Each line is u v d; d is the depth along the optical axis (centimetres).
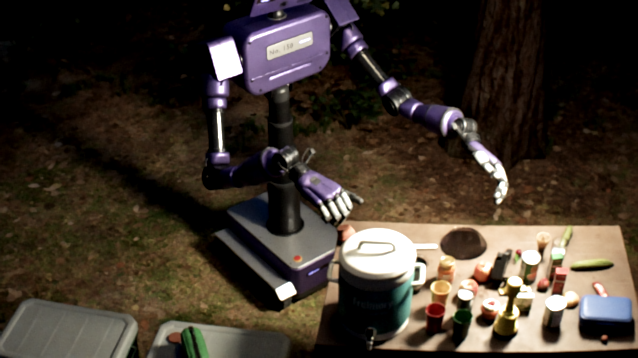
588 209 441.1
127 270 436.0
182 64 642.8
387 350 258.4
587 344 242.8
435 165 506.3
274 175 319.8
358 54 381.6
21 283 427.9
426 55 649.4
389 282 250.0
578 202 448.9
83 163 544.3
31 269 439.8
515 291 245.6
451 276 282.4
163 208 490.0
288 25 363.4
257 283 418.5
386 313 255.5
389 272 249.4
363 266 252.9
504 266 277.3
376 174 504.5
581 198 452.2
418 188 485.4
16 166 544.8
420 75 622.9
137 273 433.3
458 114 341.0
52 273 435.7
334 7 382.4
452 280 283.9
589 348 240.8
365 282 251.1
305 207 434.4
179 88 610.6
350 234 312.3
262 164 319.0
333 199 303.6
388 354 262.5
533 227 308.8
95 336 326.1
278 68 368.2
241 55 356.6
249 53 355.9
